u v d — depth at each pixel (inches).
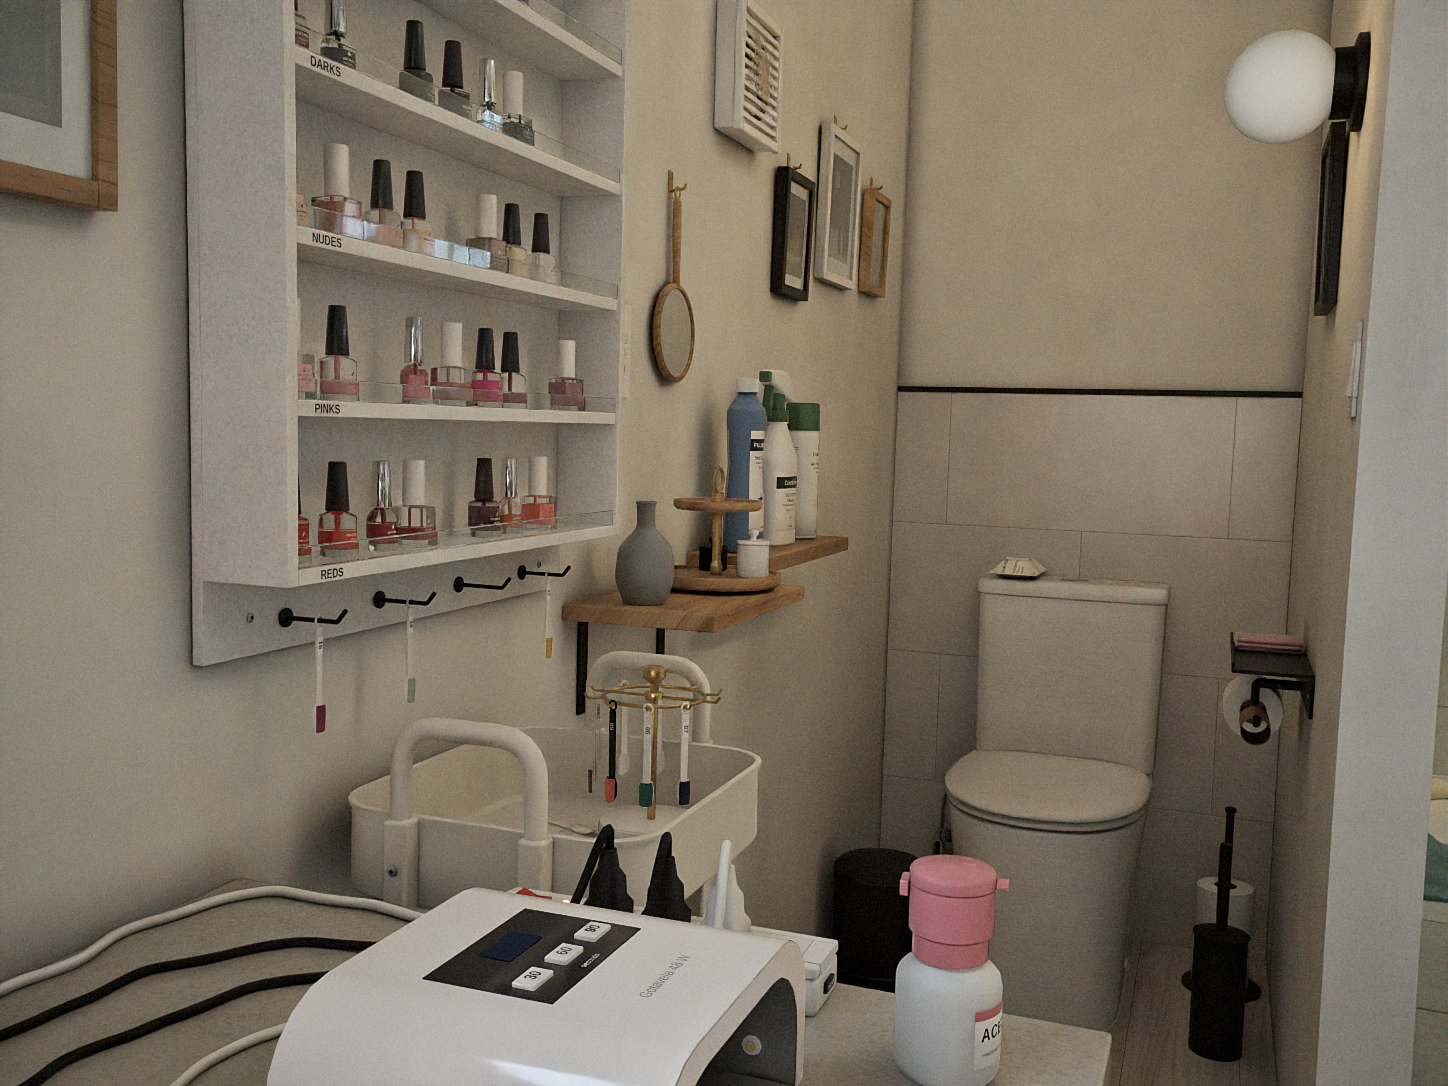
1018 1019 32.54
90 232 34.42
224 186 36.85
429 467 48.74
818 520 98.56
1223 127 109.21
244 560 37.62
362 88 39.32
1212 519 111.49
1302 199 107.58
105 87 33.55
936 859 29.88
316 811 44.50
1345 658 62.13
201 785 39.35
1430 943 75.73
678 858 42.39
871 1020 32.23
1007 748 111.72
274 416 36.88
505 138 47.07
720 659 80.45
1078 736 109.56
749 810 48.81
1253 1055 95.40
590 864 34.40
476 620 53.41
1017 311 116.05
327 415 38.62
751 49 78.08
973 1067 28.75
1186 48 109.73
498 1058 22.75
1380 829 62.19
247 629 40.09
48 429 33.54
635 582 60.32
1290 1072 79.91
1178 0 109.68
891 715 122.52
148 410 36.56
